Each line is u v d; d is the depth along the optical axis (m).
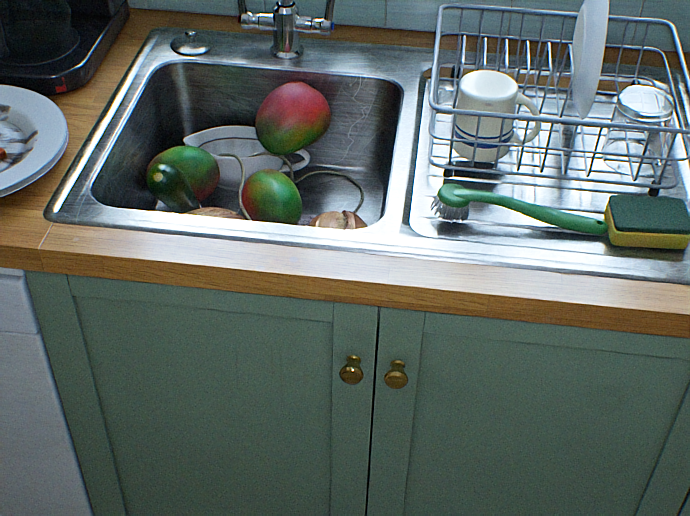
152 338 1.222
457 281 1.073
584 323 1.070
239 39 1.485
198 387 1.278
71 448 1.397
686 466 1.251
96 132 1.275
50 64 1.338
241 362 1.232
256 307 1.148
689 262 1.106
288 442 1.337
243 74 1.437
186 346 1.224
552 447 1.272
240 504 1.460
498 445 1.283
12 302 1.184
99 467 1.424
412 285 1.066
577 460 1.284
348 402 1.248
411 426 1.266
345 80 1.423
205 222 1.138
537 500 1.357
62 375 1.284
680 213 1.131
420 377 1.209
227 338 1.204
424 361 1.188
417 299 1.077
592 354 1.142
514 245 1.126
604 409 1.207
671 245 1.124
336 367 1.204
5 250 1.106
